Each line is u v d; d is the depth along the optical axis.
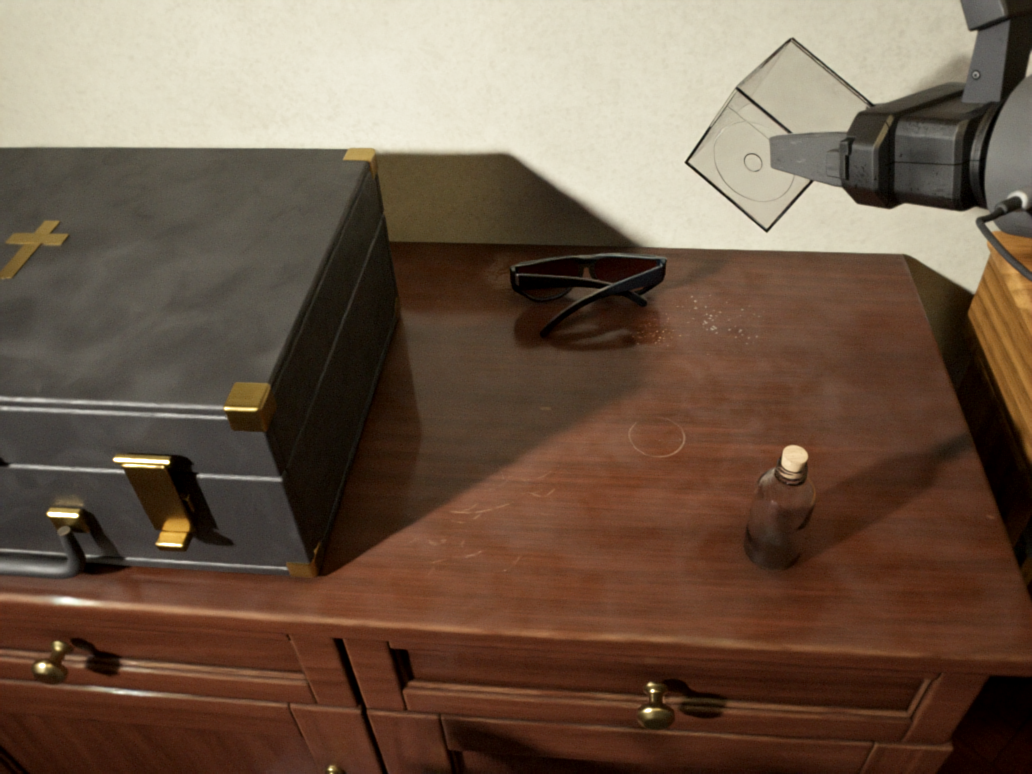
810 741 0.674
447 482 0.675
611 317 0.815
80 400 0.507
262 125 0.847
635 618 0.584
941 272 0.894
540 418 0.722
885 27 0.734
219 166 0.702
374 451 0.701
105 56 0.811
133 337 0.547
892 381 0.741
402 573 0.616
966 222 0.852
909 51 0.746
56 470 0.553
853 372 0.751
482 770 0.780
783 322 0.802
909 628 0.571
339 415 0.648
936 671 0.568
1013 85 0.465
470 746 0.729
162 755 0.824
